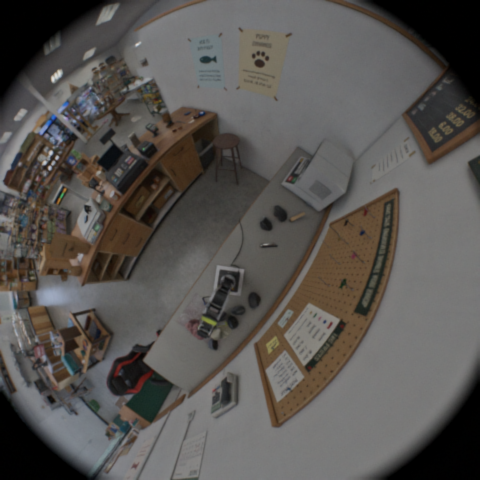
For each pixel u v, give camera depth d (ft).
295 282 2.775
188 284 5.846
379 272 0.824
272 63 1.425
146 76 7.518
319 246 2.698
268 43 0.917
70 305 5.226
